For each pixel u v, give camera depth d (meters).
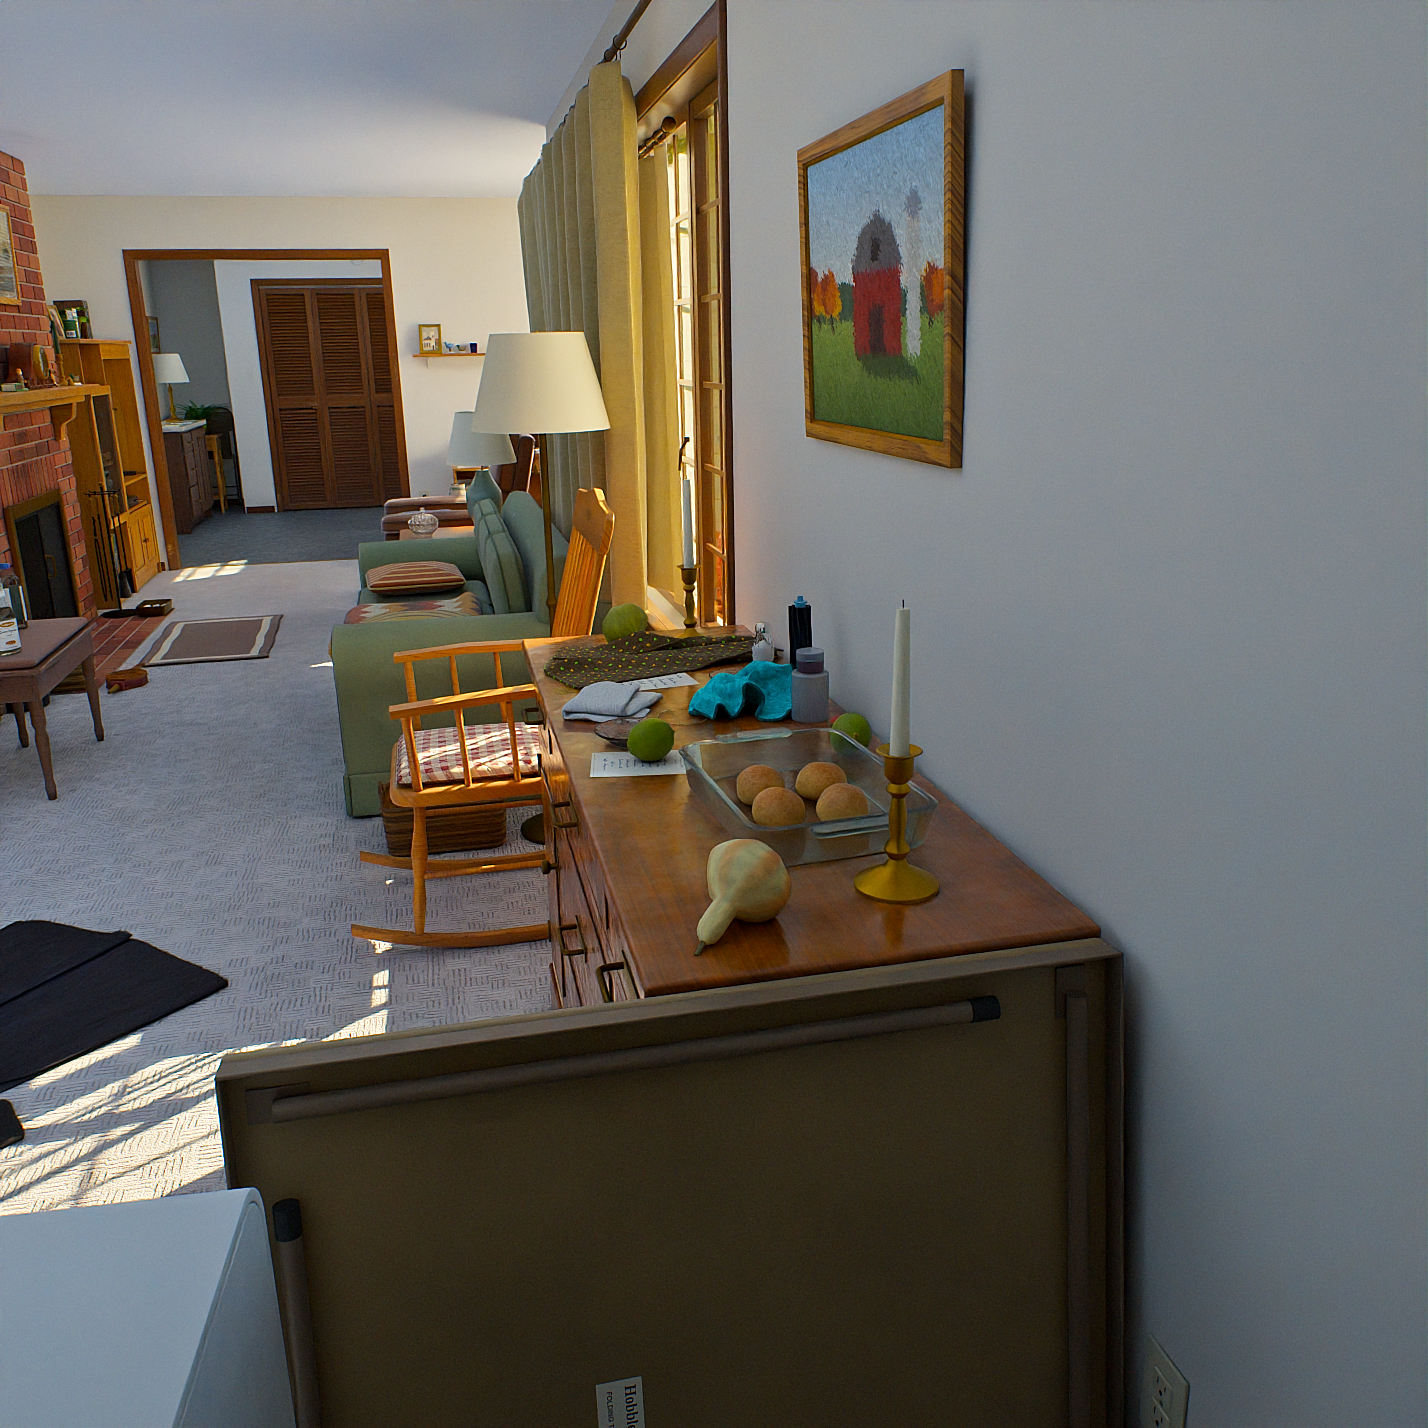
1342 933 0.951
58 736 4.863
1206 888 1.121
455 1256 1.139
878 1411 1.263
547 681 2.238
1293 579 0.973
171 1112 2.434
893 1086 1.216
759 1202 1.201
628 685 2.157
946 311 1.512
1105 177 1.187
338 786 4.241
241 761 4.521
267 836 3.815
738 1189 1.194
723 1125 1.181
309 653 6.123
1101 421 1.230
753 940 1.251
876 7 1.712
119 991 2.861
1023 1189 1.266
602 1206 1.165
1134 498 1.184
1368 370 0.878
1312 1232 1.015
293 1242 1.078
